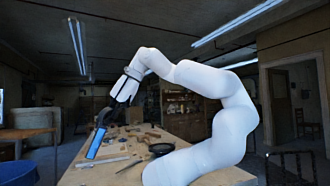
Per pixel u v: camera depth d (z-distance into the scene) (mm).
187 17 3416
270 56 3823
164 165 412
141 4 2892
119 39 4425
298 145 3800
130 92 579
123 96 568
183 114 4240
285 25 3525
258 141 4298
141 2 2833
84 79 9995
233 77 413
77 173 915
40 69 7353
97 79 10365
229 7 3111
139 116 5638
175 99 4757
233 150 327
